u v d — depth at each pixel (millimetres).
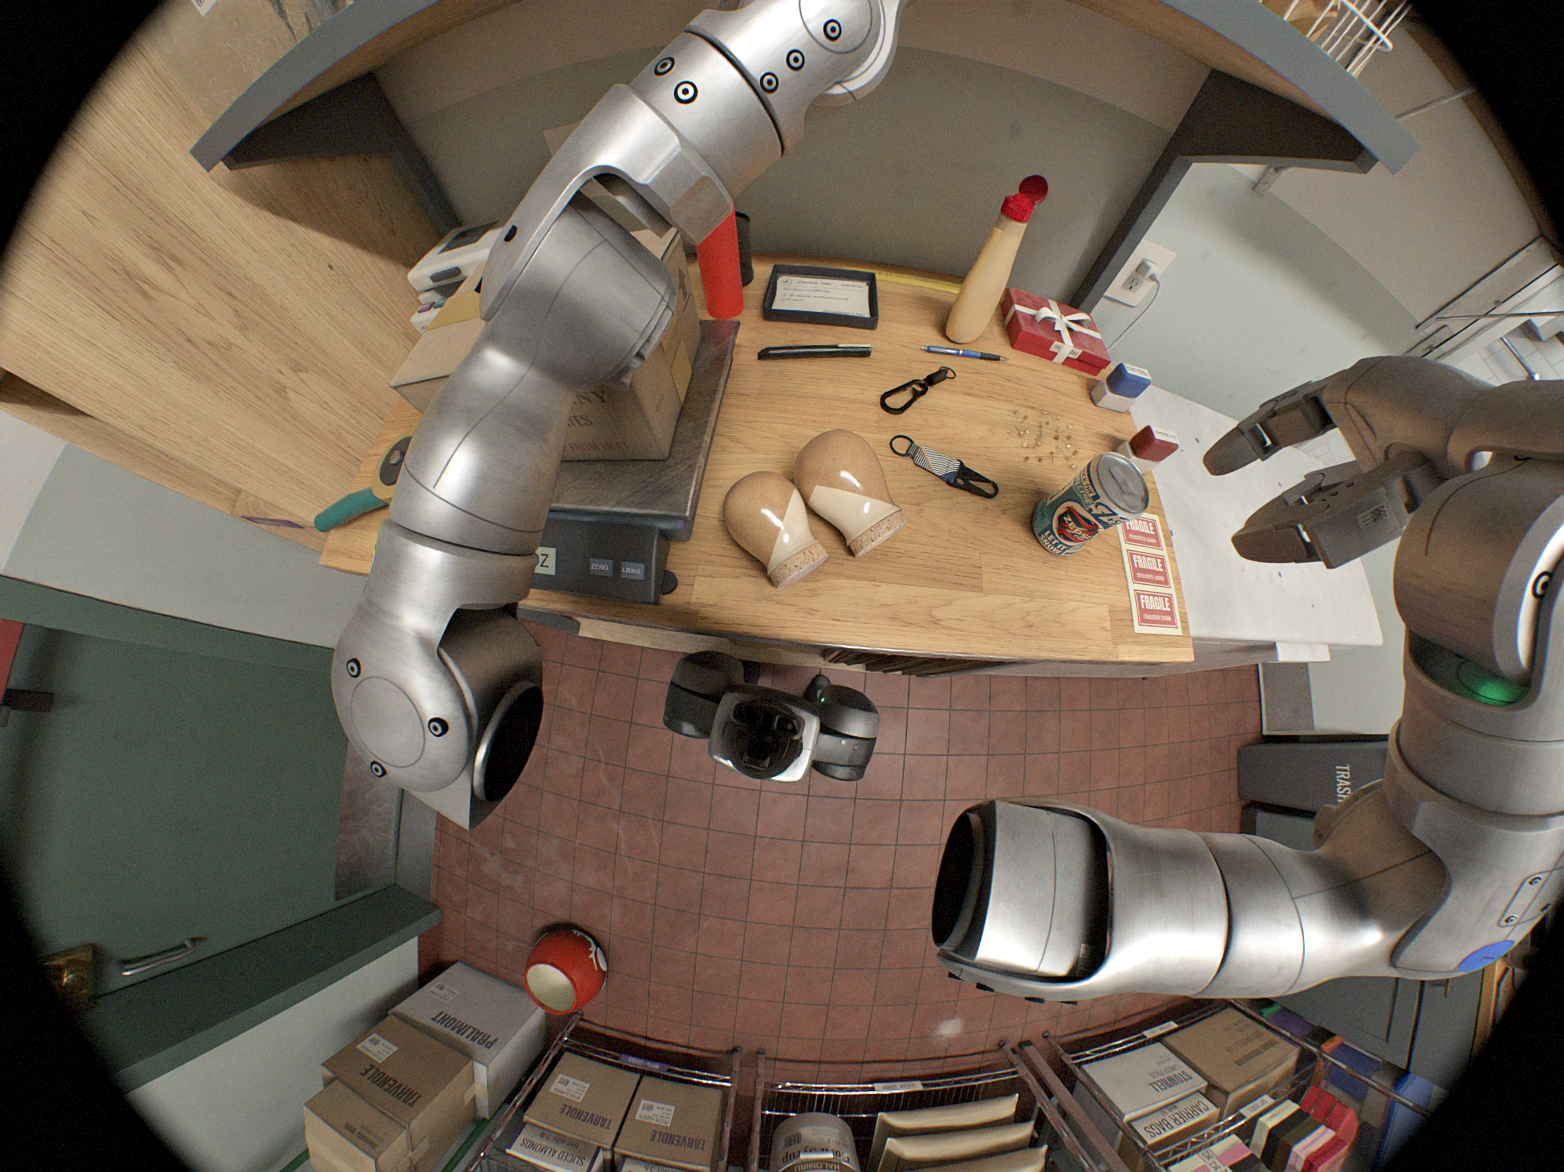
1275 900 56
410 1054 405
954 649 336
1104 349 436
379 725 92
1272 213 243
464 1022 582
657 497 316
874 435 412
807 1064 749
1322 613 384
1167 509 446
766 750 358
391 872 874
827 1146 473
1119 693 1148
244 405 238
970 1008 802
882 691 1177
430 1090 344
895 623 344
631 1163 363
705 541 370
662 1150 405
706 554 366
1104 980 68
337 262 299
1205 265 367
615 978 848
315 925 520
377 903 741
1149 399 523
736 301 461
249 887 397
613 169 81
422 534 103
